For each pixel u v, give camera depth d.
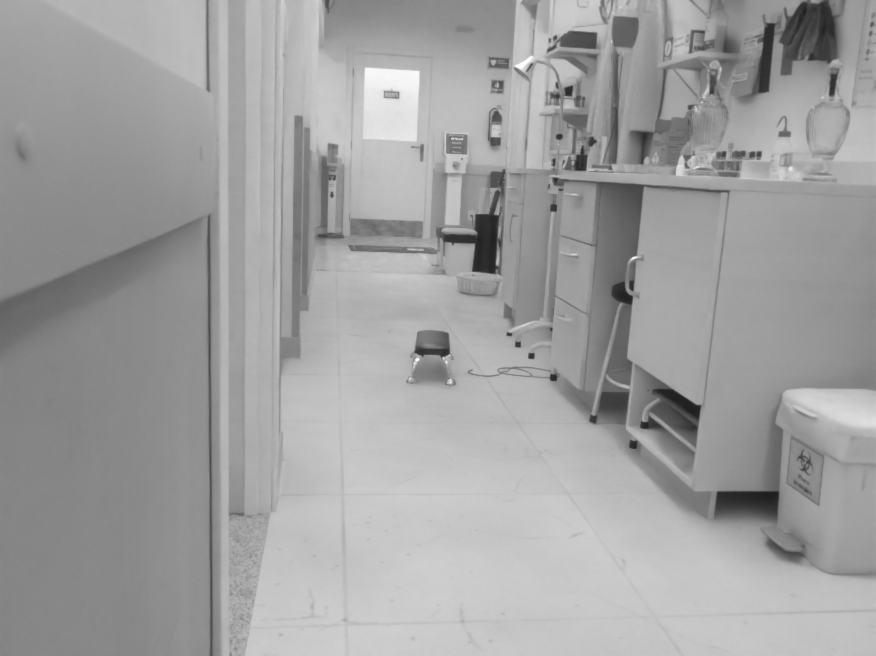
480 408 2.878
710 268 1.896
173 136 0.600
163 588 0.663
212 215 0.854
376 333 4.069
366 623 1.495
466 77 9.254
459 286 5.554
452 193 9.281
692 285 1.988
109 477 0.490
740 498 2.176
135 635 0.567
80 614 0.437
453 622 1.513
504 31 9.206
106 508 0.485
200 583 0.862
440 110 9.291
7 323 0.329
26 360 0.351
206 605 0.910
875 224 1.916
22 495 0.350
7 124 0.295
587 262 2.805
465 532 1.889
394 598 1.585
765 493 2.220
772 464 2.010
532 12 6.004
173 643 0.713
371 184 9.359
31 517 0.361
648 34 3.374
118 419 0.508
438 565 1.726
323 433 2.529
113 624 0.507
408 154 9.345
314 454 2.343
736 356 1.938
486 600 1.595
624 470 2.340
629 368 2.803
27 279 0.318
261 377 1.868
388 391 3.035
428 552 1.782
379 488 2.121
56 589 0.397
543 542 1.858
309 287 4.855
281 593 1.583
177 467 0.713
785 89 2.460
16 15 0.301
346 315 4.510
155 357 0.612
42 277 0.334
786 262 1.906
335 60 9.034
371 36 9.032
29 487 0.358
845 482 1.719
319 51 8.993
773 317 1.930
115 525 0.506
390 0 8.981
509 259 4.490
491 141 9.321
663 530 1.954
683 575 1.736
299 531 1.852
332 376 3.208
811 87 2.326
